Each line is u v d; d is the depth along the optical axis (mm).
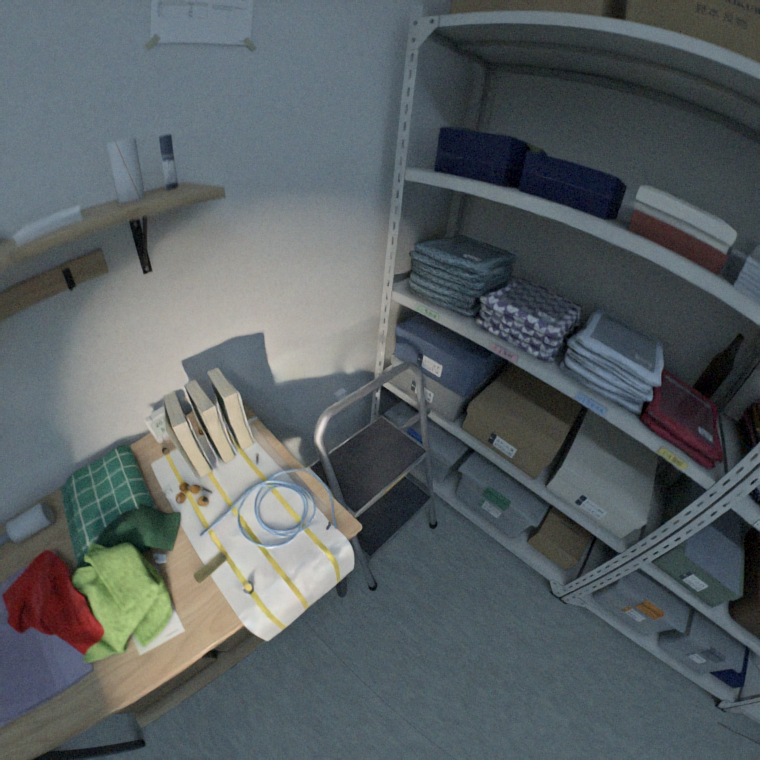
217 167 538
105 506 537
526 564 1261
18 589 356
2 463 438
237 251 693
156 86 348
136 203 344
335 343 1159
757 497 469
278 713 773
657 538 698
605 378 694
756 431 560
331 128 658
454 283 912
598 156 723
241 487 659
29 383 446
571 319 834
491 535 1282
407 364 937
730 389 700
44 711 221
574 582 1024
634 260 810
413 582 1196
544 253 1029
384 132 769
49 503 531
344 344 1201
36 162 276
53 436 533
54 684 264
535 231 1011
